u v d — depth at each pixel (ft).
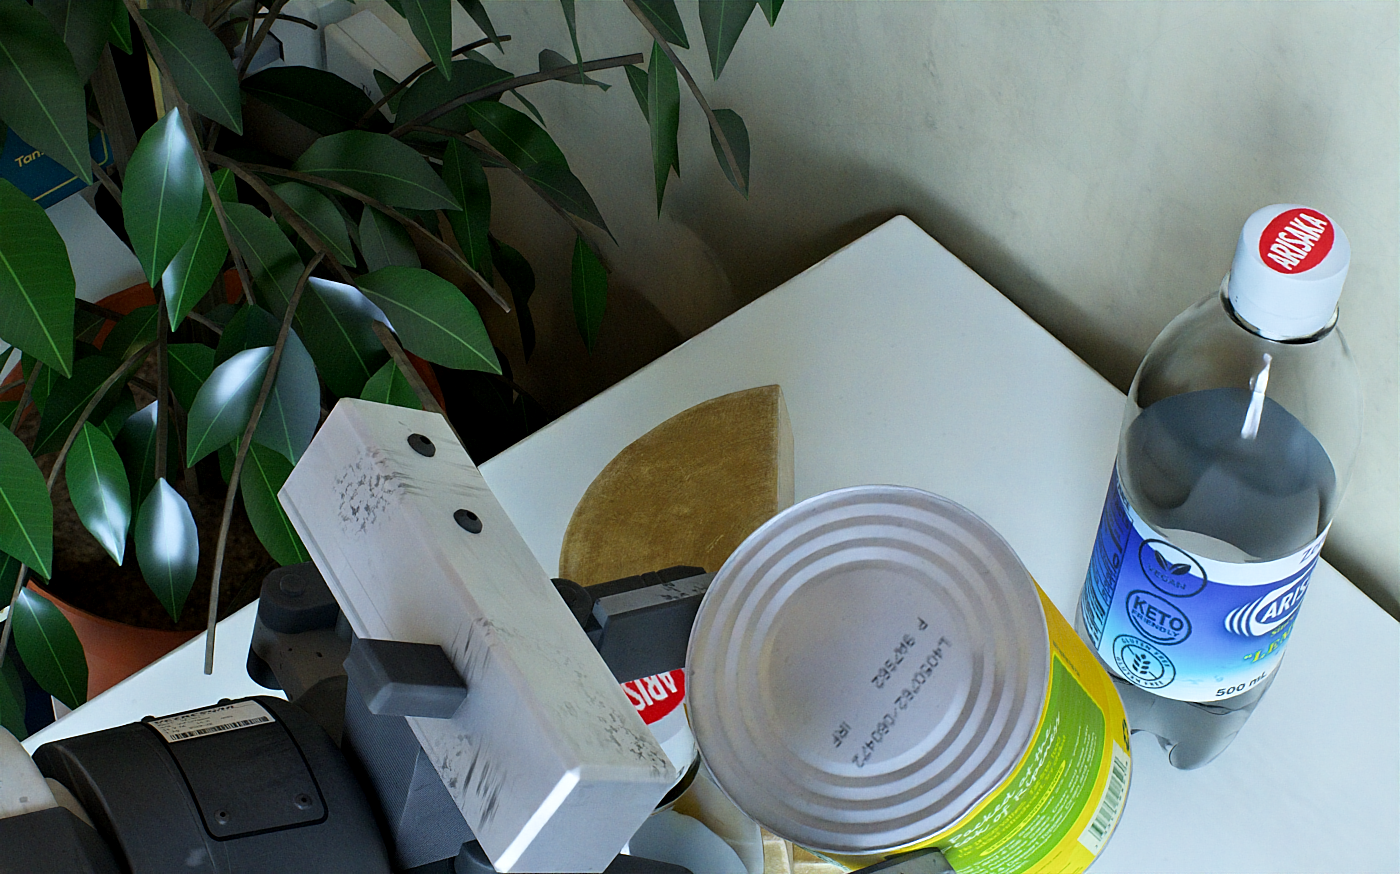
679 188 3.898
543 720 1.254
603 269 3.232
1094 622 2.574
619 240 4.147
